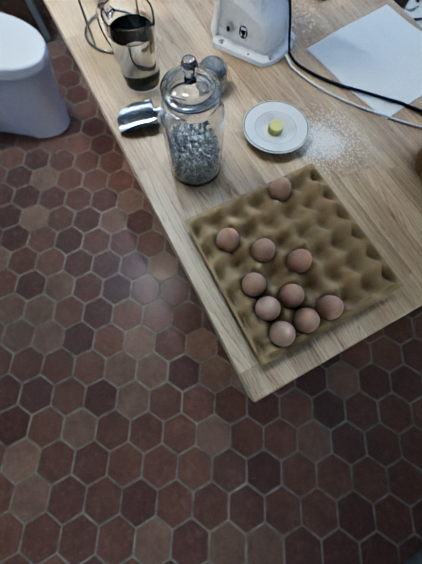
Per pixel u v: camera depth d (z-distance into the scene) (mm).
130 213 1520
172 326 1339
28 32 1296
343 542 1091
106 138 1671
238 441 1192
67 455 1176
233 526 1104
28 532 1101
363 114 575
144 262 1434
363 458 1175
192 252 483
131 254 1447
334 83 594
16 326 1336
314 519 1112
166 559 1075
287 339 385
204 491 1138
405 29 646
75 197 1548
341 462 1169
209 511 1118
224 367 1282
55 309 1362
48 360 1290
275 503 1126
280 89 596
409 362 1289
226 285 442
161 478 1151
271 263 455
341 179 528
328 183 525
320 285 446
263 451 1180
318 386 1257
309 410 1227
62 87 1789
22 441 1192
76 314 1354
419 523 1110
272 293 427
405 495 1137
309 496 1134
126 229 1490
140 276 1413
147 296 1381
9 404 1235
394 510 1122
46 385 1258
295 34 644
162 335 1325
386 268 454
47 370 1277
